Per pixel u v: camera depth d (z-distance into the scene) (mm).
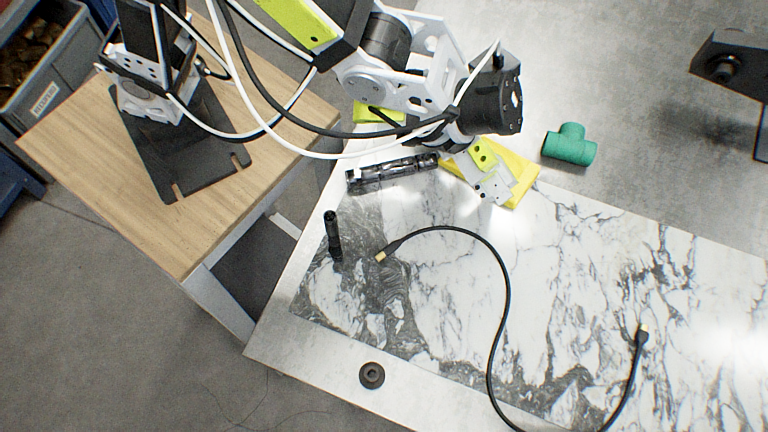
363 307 716
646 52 870
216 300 852
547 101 837
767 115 818
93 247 1671
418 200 773
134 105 704
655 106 833
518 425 664
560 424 662
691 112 828
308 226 763
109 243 1676
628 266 735
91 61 1752
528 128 820
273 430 1473
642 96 840
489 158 636
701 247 745
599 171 792
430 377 686
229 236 763
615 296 720
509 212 765
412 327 706
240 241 1408
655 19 895
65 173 773
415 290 724
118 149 787
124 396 1509
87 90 825
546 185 781
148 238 736
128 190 763
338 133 482
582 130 783
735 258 739
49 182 1736
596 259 739
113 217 748
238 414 1489
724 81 734
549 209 767
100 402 1503
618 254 742
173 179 758
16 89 1665
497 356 692
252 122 803
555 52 872
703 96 839
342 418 1484
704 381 680
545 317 710
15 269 1646
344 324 708
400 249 746
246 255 1393
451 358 691
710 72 749
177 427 1478
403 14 530
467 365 688
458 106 550
